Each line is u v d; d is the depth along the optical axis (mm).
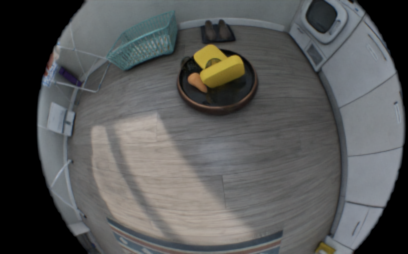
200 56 500
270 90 609
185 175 490
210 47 494
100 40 432
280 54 703
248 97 497
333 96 562
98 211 336
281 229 396
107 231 278
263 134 544
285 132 547
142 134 534
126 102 584
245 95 537
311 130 552
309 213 414
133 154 504
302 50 753
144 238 347
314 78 661
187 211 441
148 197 447
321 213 399
